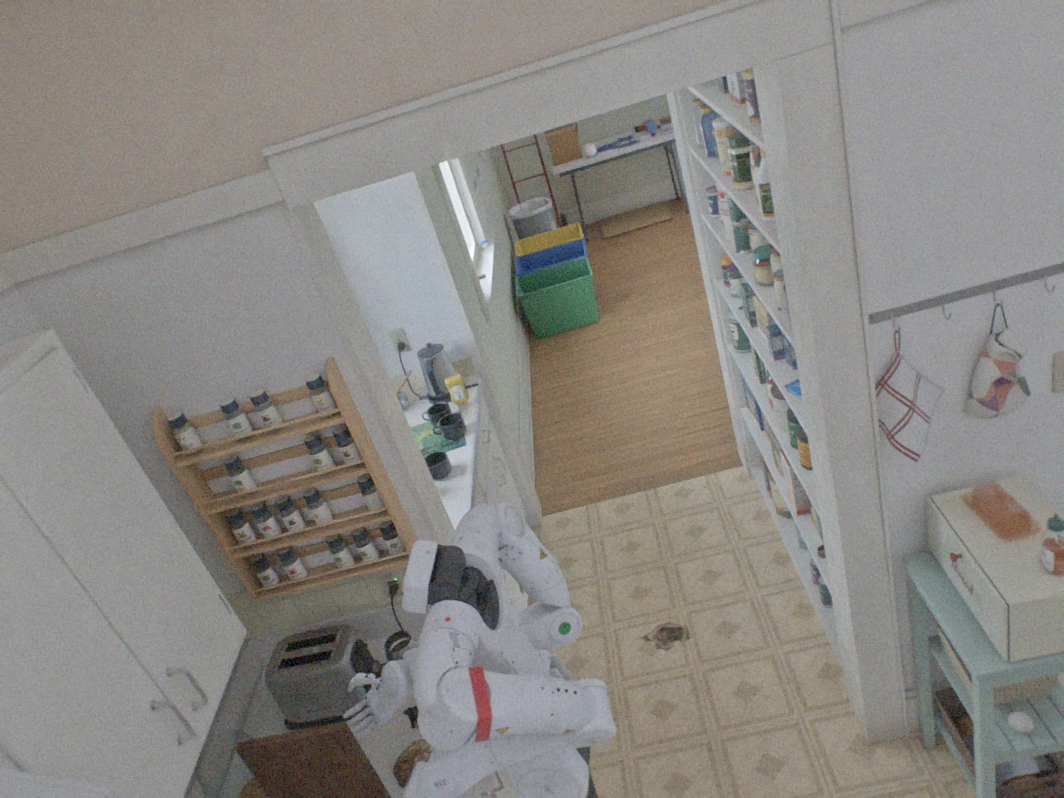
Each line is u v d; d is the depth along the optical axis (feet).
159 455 6.706
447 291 11.371
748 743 9.028
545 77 5.304
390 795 6.161
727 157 8.654
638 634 10.828
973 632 6.432
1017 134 5.631
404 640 7.068
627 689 10.118
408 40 5.233
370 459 6.535
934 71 5.415
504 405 12.849
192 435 6.438
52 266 5.837
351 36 5.212
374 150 5.499
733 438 13.956
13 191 5.629
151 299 6.042
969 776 7.589
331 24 5.175
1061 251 6.059
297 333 6.209
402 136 5.459
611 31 5.241
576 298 19.113
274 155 5.496
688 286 19.773
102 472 4.744
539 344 19.387
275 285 6.016
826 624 9.788
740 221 9.051
